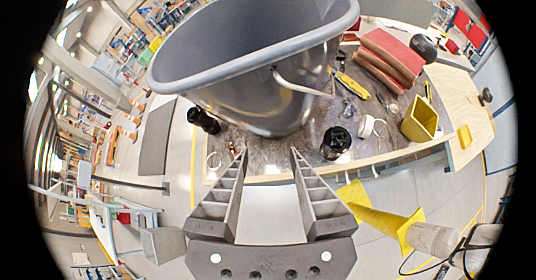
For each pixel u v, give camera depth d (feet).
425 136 0.619
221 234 0.250
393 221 1.187
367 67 1.103
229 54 0.999
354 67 1.199
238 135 1.242
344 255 0.179
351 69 1.199
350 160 0.960
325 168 0.993
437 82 1.082
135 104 7.077
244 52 1.059
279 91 0.428
